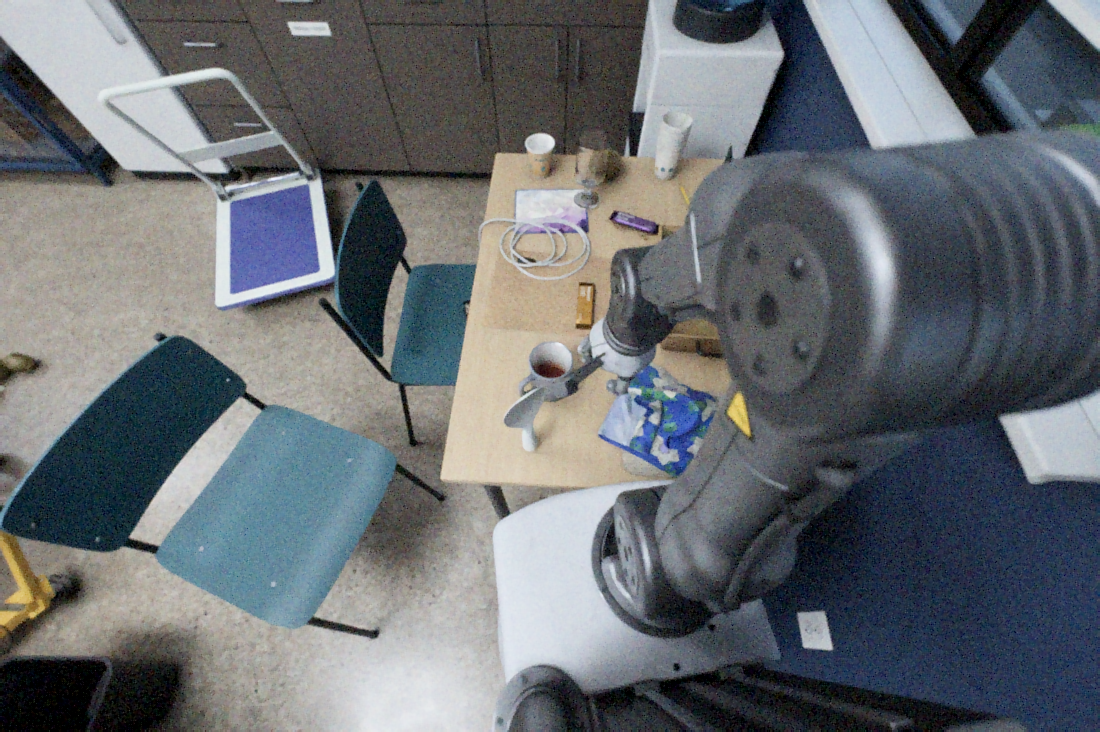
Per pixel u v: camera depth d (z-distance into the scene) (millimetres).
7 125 2042
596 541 487
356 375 1761
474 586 1391
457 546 1449
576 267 1038
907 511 736
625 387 522
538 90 1827
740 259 155
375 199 1147
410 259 2053
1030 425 485
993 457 595
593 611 456
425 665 1293
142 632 1343
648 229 1078
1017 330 105
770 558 256
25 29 1733
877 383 109
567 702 413
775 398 147
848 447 154
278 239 1936
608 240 1081
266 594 971
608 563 430
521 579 471
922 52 849
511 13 1602
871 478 823
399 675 1282
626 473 804
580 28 1629
